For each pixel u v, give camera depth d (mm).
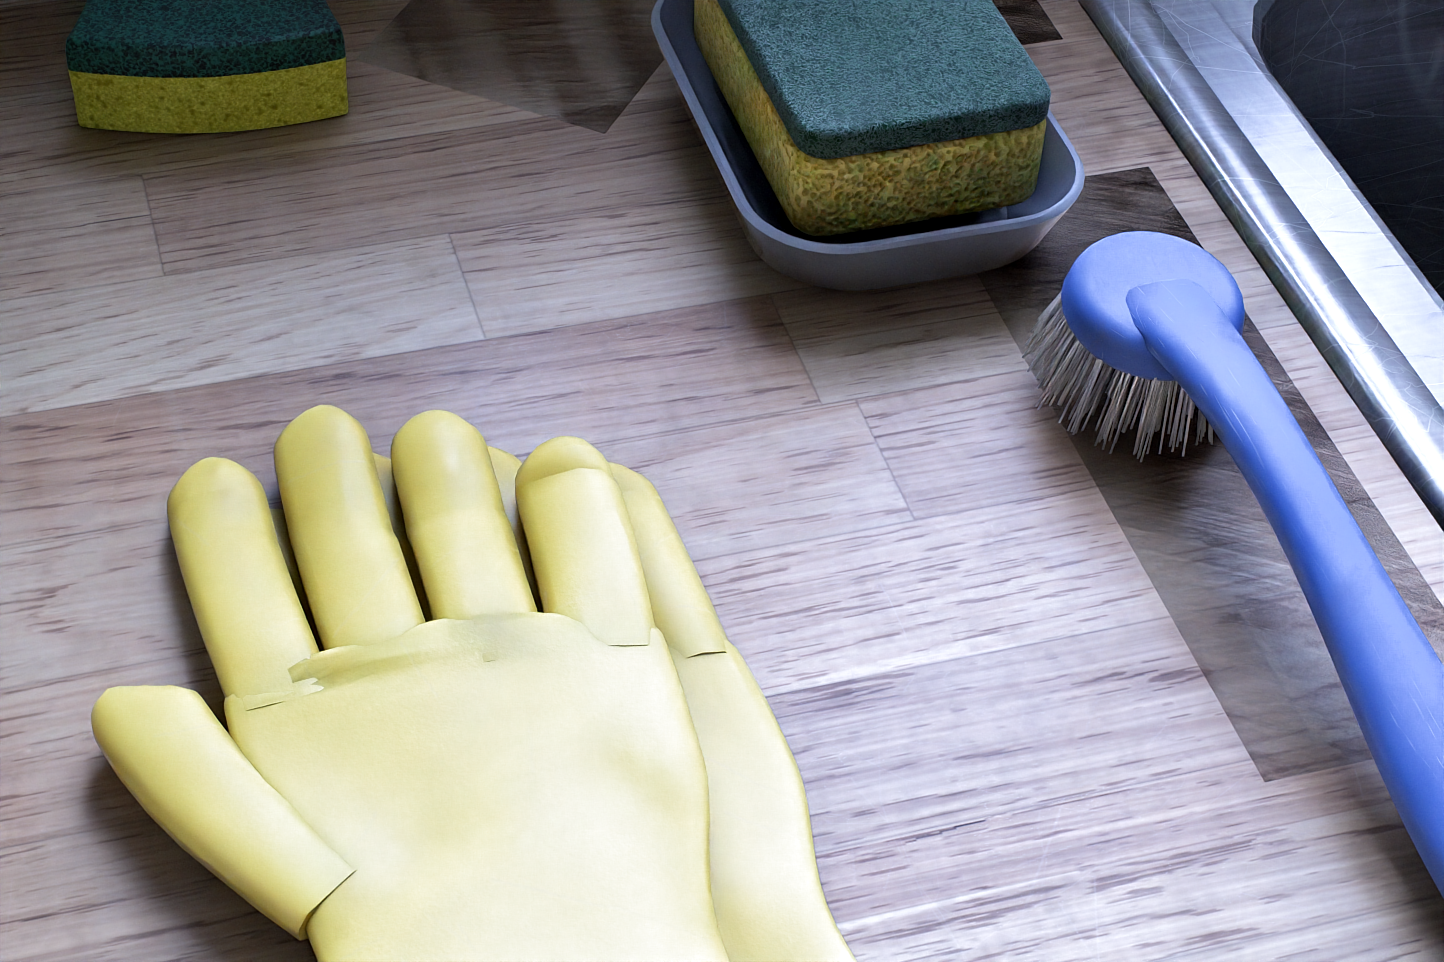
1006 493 596
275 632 537
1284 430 558
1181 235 666
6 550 570
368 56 709
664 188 672
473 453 579
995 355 630
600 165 678
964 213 642
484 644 534
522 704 525
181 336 623
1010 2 740
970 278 651
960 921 509
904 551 581
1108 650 562
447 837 500
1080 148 691
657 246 655
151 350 619
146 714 518
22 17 716
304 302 634
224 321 628
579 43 717
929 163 626
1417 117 808
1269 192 674
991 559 580
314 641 538
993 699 550
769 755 534
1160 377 588
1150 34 724
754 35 640
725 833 517
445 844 499
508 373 618
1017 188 641
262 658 531
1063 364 600
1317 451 610
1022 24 732
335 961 479
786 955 499
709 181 675
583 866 495
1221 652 563
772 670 554
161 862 511
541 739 517
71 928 499
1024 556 581
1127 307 591
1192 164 688
